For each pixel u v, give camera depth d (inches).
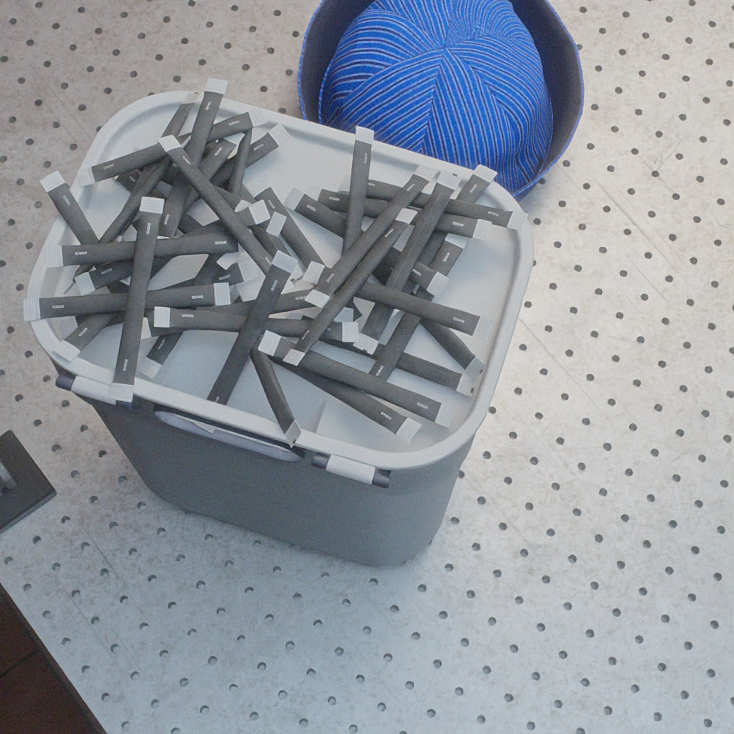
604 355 50.63
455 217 36.80
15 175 52.47
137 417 37.20
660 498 49.17
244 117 37.24
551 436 49.78
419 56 49.24
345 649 47.64
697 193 52.44
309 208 37.41
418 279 36.33
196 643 47.67
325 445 34.65
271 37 54.16
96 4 54.51
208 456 39.07
